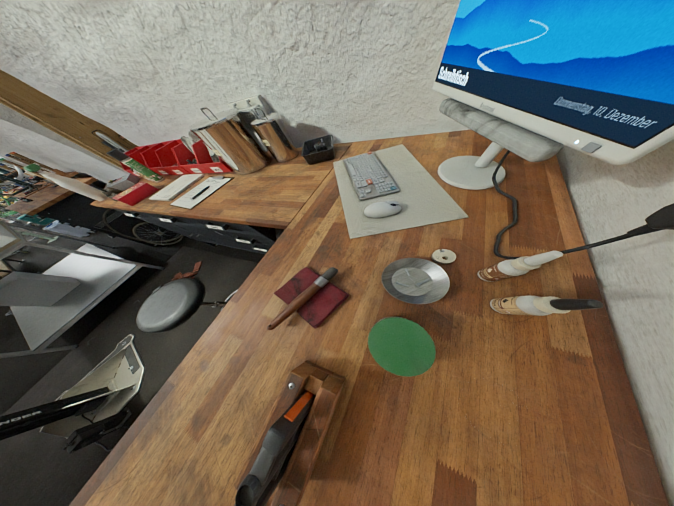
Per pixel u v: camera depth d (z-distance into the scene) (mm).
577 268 249
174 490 210
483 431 181
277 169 700
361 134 682
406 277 292
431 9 353
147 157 985
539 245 280
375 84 505
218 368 285
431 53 417
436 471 174
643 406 177
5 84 1160
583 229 295
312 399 198
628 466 151
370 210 383
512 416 183
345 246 375
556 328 216
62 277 1618
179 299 659
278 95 596
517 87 233
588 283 235
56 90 796
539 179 359
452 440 183
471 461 172
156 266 1708
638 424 162
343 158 621
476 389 201
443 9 349
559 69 190
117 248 2295
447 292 271
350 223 411
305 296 291
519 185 362
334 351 259
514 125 255
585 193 312
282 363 266
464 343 228
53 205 1430
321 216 456
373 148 612
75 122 1421
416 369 184
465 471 169
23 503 878
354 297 302
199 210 646
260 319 320
